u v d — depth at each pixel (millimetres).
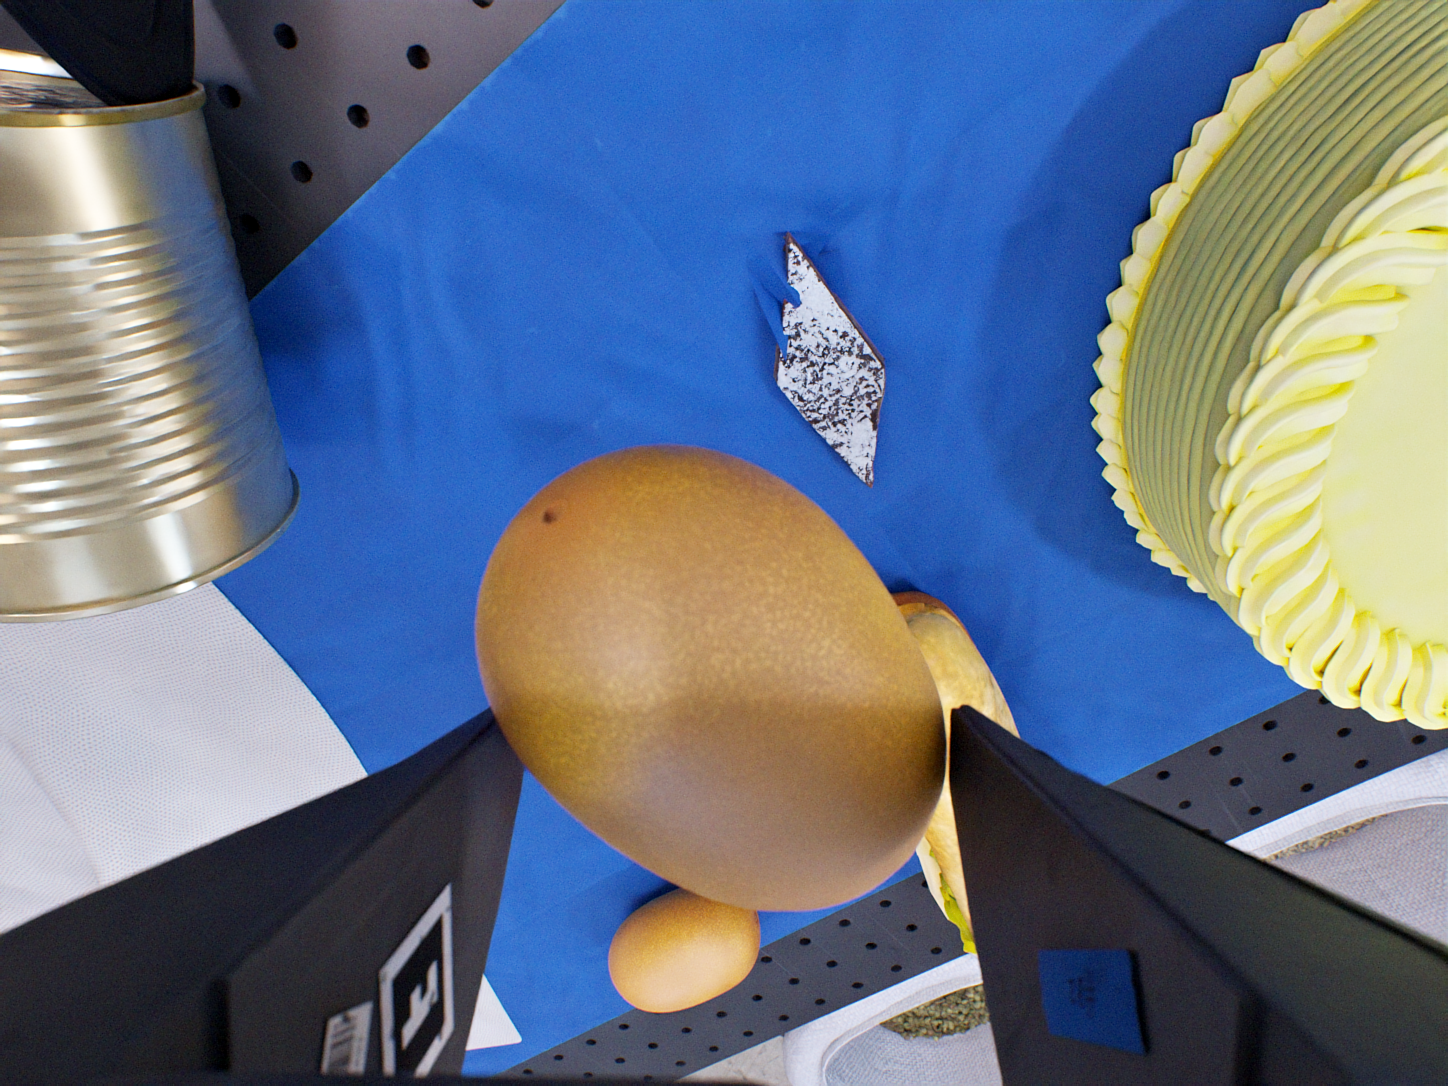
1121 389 316
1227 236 261
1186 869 79
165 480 243
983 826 114
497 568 106
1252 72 269
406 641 379
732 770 101
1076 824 90
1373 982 63
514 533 107
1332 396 243
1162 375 286
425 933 95
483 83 269
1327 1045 56
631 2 259
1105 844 84
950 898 425
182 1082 52
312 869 77
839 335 302
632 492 102
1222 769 433
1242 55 270
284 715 397
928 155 282
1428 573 287
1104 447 332
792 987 520
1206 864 80
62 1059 54
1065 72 271
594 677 97
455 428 328
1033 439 336
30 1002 60
